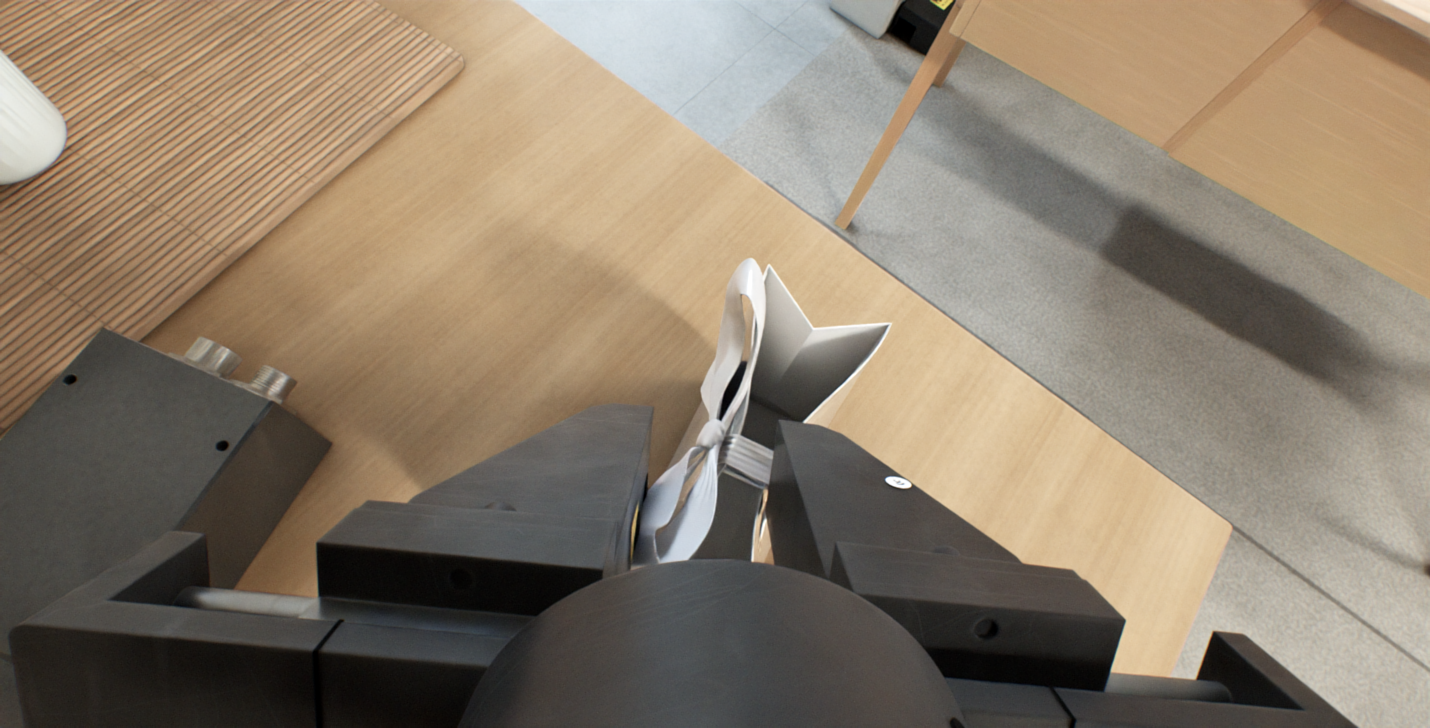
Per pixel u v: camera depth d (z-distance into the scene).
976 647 0.083
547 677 0.056
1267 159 0.893
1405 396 1.443
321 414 0.256
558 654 0.059
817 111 1.530
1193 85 0.865
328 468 0.248
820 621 0.060
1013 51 0.955
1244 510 1.284
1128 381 1.362
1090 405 1.328
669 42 1.551
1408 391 1.449
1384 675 1.194
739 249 0.310
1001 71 1.665
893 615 0.082
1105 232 1.507
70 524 0.186
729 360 0.179
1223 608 1.202
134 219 0.271
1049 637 0.083
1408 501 1.341
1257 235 1.567
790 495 0.135
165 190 0.277
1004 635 0.083
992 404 0.297
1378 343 1.490
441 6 0.342
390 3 0.339
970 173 1.521
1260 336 1.453
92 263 0.261
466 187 0.303
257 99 0.300
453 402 0.264
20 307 0.251
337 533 0.081
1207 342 1.427
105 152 0.280
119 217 0.270
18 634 0.069
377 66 0.316
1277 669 0.086
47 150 0.265
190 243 0.270
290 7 0.323
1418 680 1.199
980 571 0.090
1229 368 1.408
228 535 0.213
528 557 0.081
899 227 1.434
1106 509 0.284
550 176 0.311
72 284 0.257
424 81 0.317
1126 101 0.925
